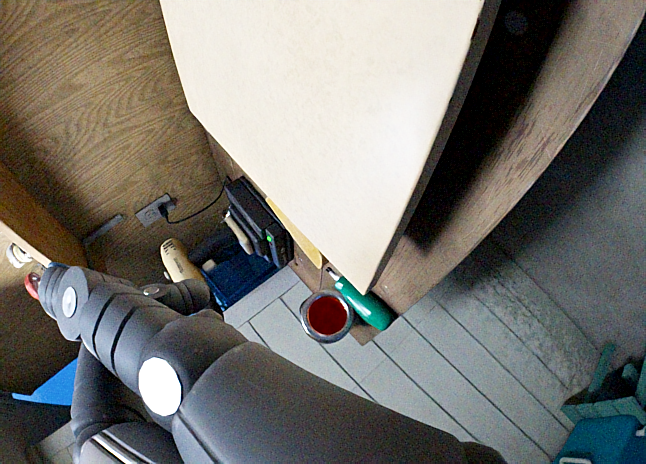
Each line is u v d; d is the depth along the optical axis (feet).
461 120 0.498
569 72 0.287
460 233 0.669
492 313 3.465
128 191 2.044
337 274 1.398
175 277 1.659
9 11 0.556
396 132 0.379
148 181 2.149
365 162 0.473
